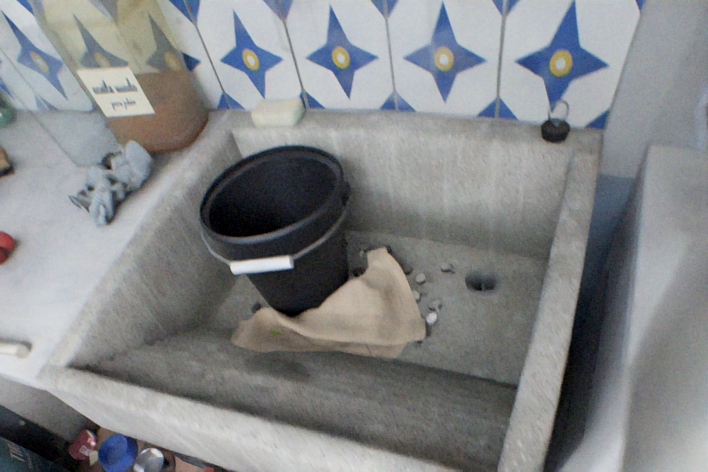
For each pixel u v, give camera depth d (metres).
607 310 0.605
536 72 0.509
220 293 0.789
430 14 0.490
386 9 0.504
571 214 0.495
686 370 0.079
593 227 0.699
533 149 0.556
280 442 0.436
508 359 0.674
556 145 0.547
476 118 0.600
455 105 0.582
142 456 1.438
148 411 0.478
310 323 0.715
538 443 0.398
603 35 0.455
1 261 0.624
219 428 0.453
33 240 0.650
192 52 0.622
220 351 0.665
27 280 0.612
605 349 0.555
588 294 0.842
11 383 1.258
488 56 0.511
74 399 0.539
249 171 0.662
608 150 0.574
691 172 0.498
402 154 0.630
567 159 0.549
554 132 0.536
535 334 0.442
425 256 0.775
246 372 0.600
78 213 0.656
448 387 0.603
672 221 0.472
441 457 0.442
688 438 0.074
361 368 0.634
